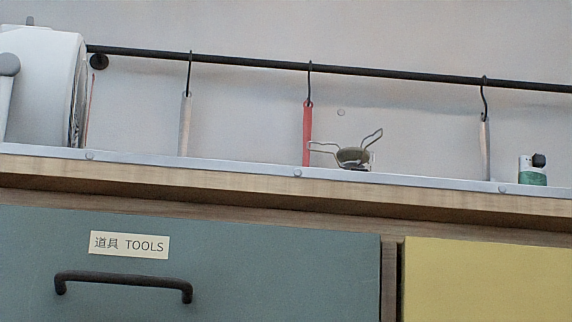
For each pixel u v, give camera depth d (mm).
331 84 2013
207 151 1947
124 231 1248
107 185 1270
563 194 1291
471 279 1255
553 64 2060
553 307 1249
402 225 1298
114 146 1939
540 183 1379
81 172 1262
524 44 2072
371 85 2018
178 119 1966
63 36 1504
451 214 1289
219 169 1274
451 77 1989
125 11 2040
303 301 1232
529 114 2018
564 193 1292
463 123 2002
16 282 1217
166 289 1226
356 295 1238
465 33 2072
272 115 1982
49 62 1463
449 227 1301
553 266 1267
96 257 1234
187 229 1254
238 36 2037
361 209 1288
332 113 1991
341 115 1990
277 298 1231
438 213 1288
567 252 1275
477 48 2062
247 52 2026
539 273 1263
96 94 1974
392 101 2009
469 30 2075
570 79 2051
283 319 1222
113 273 1188
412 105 2008
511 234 1303
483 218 1293
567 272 1266
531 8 2102
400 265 1397
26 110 1442
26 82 1448
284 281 1239
